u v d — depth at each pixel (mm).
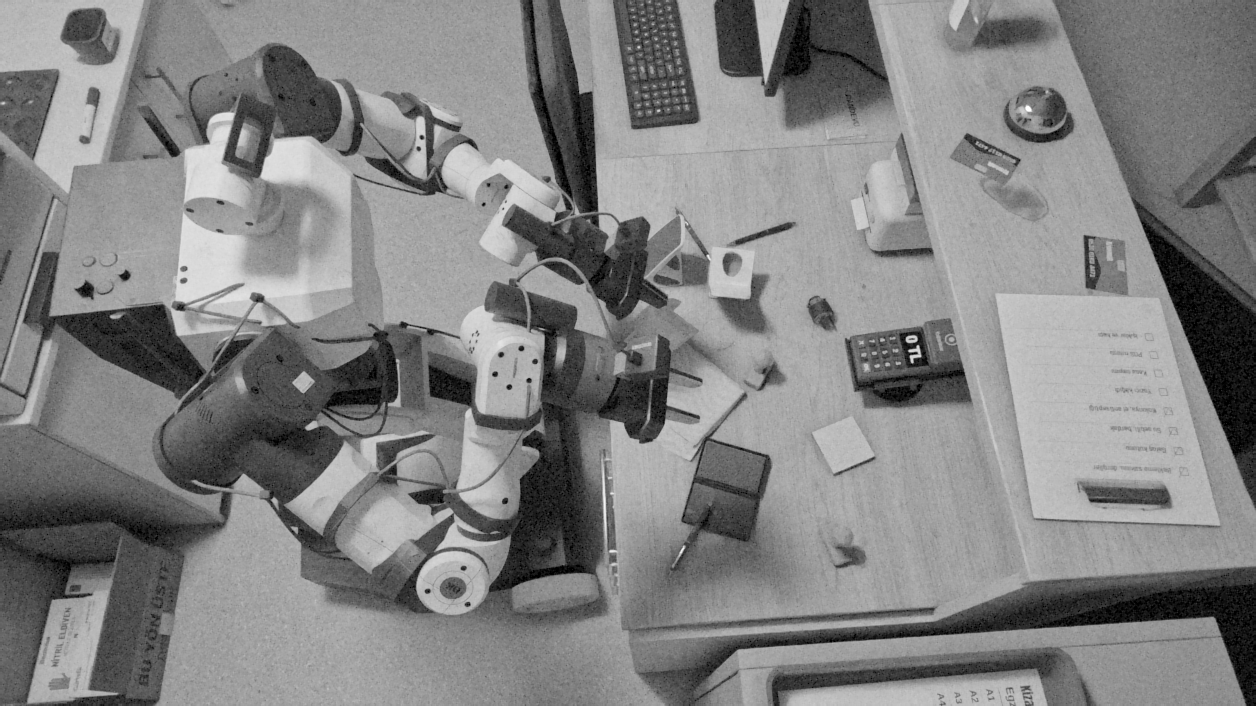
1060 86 1212
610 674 1874
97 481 1677
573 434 2126
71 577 1949
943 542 1262
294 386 835
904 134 1206
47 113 1640
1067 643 934
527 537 1799
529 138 2548
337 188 957
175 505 1868
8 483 1652
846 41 1713
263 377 807
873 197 1415
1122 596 1094
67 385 1470
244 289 861
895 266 1476
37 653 1851
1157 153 2494
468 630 1919
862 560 1251
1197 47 2677
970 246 1094
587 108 2005
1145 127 2538
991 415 990
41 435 1431
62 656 1843
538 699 1853
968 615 1191
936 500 1290
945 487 1299
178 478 825
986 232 1103
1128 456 962
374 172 2498
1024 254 1088
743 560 1253
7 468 1572
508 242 1100
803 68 1666
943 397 1365
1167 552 918
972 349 1029
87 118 1612
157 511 1903
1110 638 936
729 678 1085
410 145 1218
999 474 966
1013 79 1219
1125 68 2642
